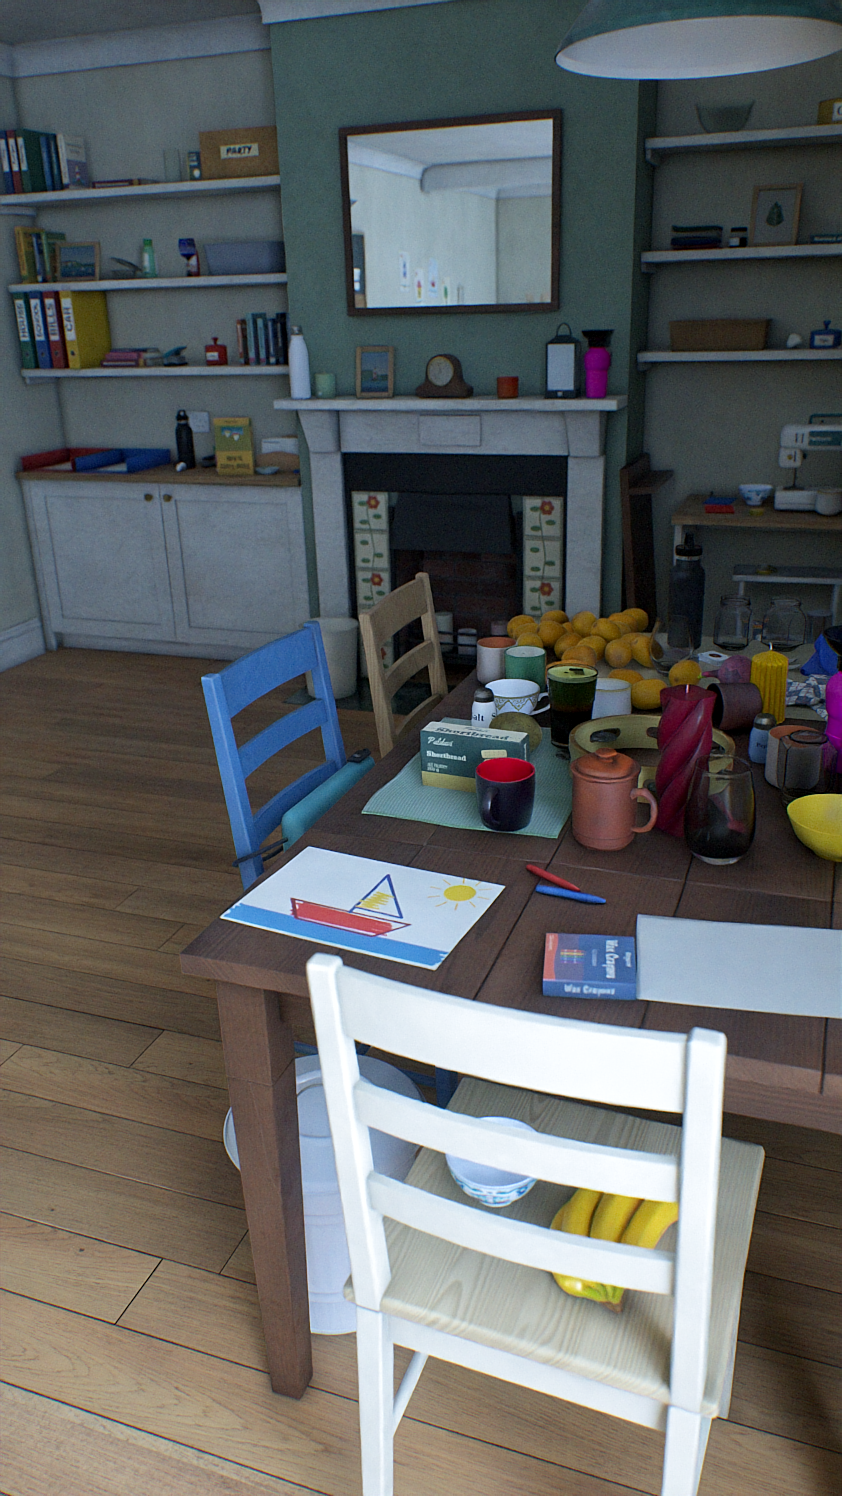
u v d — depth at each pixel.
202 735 4.135
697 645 2.380
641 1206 1.218
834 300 3.948
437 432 4.184
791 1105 1.182
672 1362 1.082
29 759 3.961
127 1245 1.882
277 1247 1.494
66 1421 1.586
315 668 2.142
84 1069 2.324
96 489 4.845
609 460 4.053
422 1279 1.242
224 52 4.348
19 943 2.799
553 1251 1.067
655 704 2.037
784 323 4.027
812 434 3.840
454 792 1.731
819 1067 1.095
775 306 4.018
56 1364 1.672
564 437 4.039
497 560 4.648
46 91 4.658
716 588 4.441
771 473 4.221
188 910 2.929
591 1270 1.064
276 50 3.945
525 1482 1.485
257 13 4.177
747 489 4.048
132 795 3.638
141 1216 1.942
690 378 4.200
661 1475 1.489
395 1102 1.060
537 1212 1.328
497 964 1.281
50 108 4.678
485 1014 0.953
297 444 4.714
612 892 1.429
